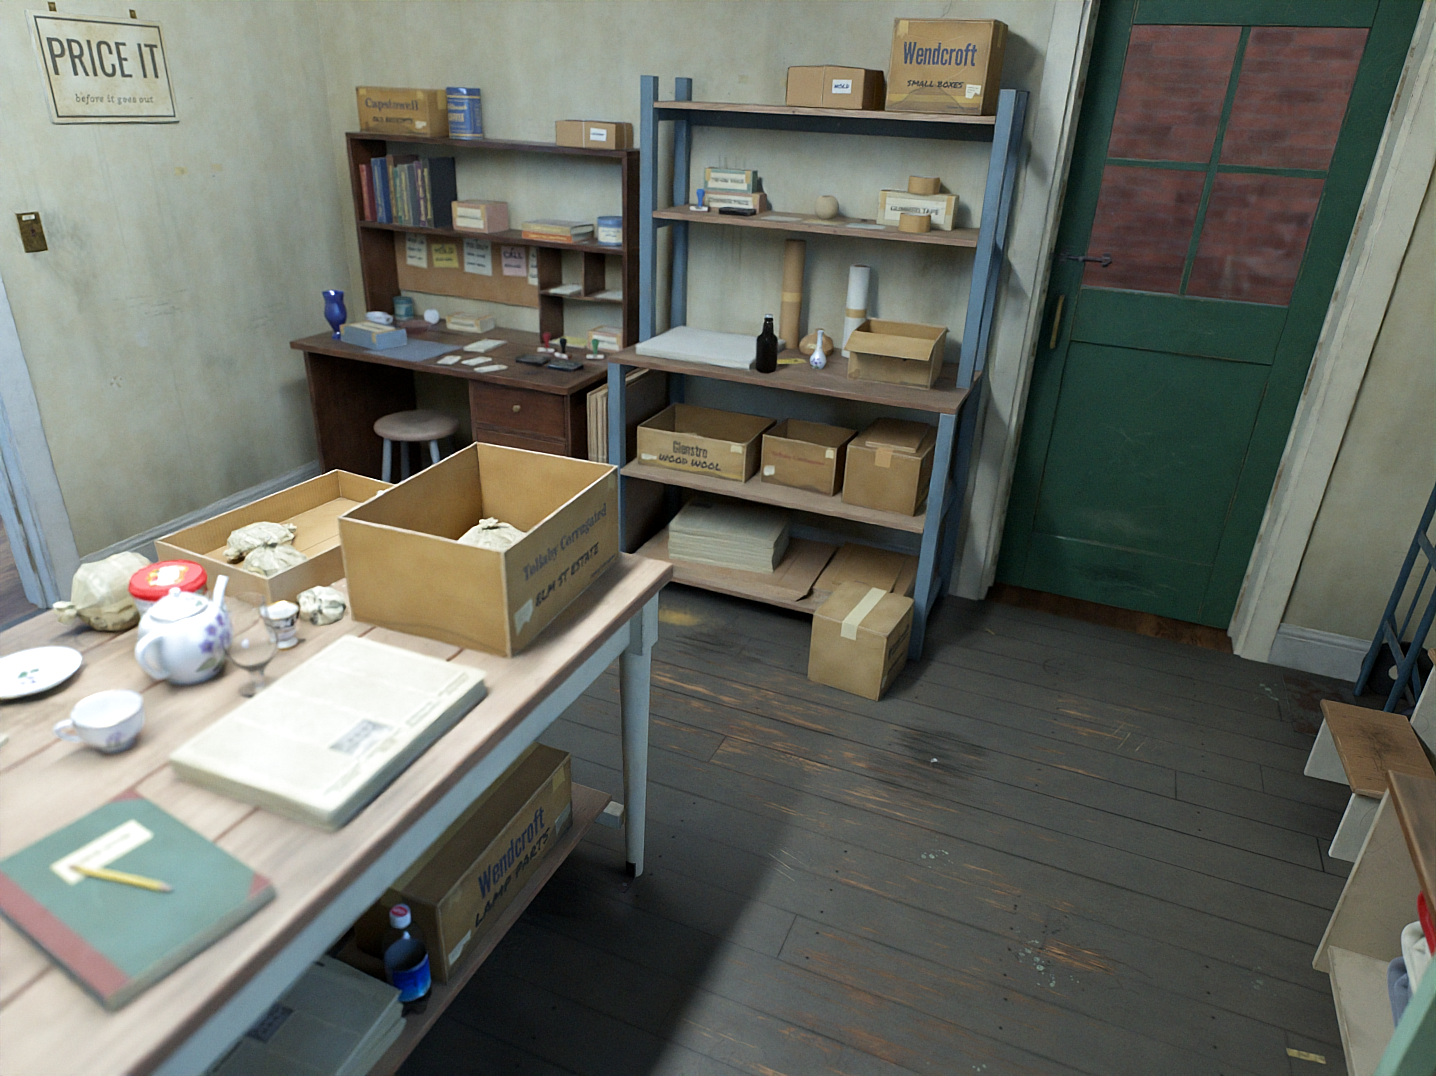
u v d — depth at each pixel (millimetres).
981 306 2856
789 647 3187
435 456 3663
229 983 1016
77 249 3030
